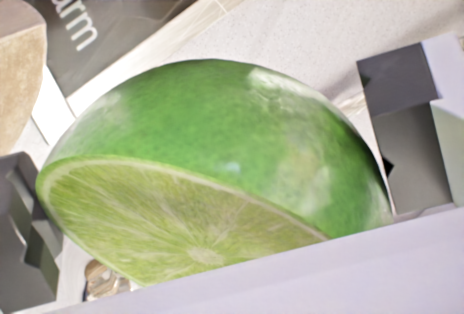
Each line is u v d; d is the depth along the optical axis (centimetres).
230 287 11.8
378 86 15.4
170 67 15.5
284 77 15.7
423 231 11.6
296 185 14.1
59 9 45.2
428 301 10.8
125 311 11.9
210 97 14.7
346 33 57.1
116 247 17.2
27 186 16.7
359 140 15.5
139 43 48.6
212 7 50.2
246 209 14.4
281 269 11.8
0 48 40.9
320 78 57.5
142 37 48.5
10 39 41.0
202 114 14.4
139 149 14.2
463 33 63.2
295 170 14.2
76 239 17.5
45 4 44.7
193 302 11.7
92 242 17.4
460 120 14.3
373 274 11.3
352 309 11.0
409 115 14.9
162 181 14.5
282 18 53.8
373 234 11.9
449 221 11.6
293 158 14.3
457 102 14.5
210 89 14.8
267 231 14.7
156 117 14.5
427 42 15.8
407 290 11.0
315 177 14.3
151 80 15.3
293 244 14.8
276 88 15.1
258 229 14.8
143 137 14.3
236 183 13.9
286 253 12.0
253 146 14.2
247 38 52.9
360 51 58.4
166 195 14.8
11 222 15.7
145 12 48.0
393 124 15.0
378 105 15.0
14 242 15.9
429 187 15.6
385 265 11.3
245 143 14.2
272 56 54.5
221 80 15.0
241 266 12.1
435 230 11.6
